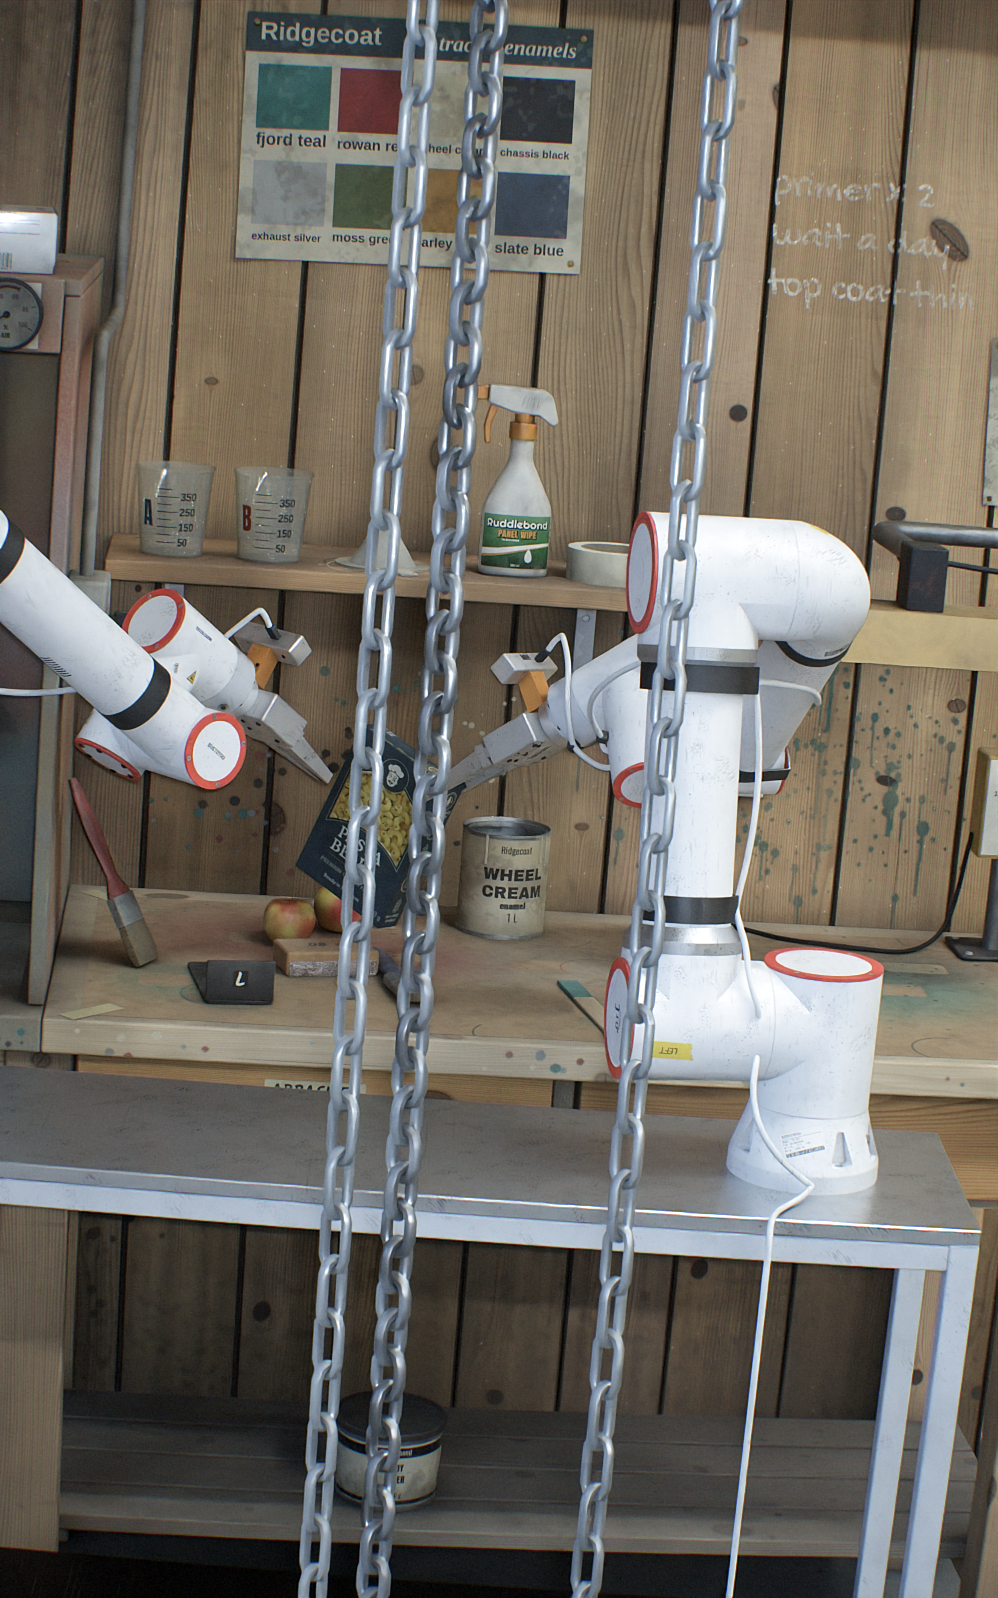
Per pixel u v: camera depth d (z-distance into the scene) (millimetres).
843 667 3982
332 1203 1363
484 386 3702
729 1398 4179
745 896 4034
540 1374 4148
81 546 3356
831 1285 4156
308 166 3792
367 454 3876
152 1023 3365
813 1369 4180
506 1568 4058
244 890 3977
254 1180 2948
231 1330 4099
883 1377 3292
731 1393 4178
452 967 3685
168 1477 3732
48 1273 3459
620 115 3814
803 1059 3020
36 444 3709
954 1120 3490
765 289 3883
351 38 3765
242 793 3951
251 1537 3631
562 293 3854
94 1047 3363
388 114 3787
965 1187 3508
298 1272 4090
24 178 3770
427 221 3818
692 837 2990
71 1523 3610
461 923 3852
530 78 3792
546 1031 3452
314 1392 1380
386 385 1291
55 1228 3449
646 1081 1372
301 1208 2949
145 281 3809
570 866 4006
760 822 4015
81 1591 3199
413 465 3885
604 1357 4151
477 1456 3870
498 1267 4111
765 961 3051
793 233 3862
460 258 1352
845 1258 2962
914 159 3854
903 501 3944
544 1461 3870
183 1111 3134
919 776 4020
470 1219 2952
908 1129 3488
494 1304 4122
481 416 3879
